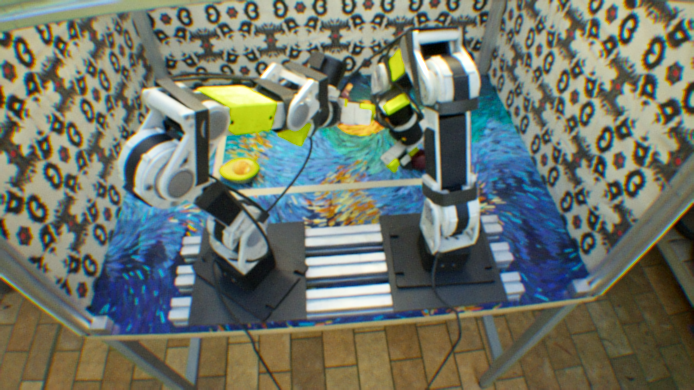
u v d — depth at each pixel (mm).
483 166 941
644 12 543
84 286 706
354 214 855
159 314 711
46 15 246
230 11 1004
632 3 566
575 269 757
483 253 723
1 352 1358
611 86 645
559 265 765
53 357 1360
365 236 770
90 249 738
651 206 540
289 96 533
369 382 1320
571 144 784
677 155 514
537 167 931
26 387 1279
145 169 403
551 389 1280
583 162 748
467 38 1118
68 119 688
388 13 1045
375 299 686
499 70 1094
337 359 1373
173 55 1085
